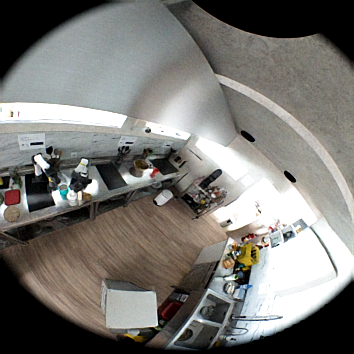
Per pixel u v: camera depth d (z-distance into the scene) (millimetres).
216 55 296
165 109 469
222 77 477
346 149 169
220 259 1281
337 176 280
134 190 1642
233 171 7617
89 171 1223
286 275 514
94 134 1077
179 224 2468
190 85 410
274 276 614
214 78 436
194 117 682
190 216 2899
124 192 1398
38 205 512
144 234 1791
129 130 1448
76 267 667
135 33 104
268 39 86
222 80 483
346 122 111
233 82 460
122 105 315
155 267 1338
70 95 163
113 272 928
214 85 490
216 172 2786
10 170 335
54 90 117
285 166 1376
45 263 395
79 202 870
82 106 217
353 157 146
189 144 3126
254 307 399
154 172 2027
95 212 1258
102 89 217
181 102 487
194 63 298
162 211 2510
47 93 108
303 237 814
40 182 645
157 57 213
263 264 1121
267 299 430
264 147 1566
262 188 6806
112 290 393
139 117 417
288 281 421
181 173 2708
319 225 890
